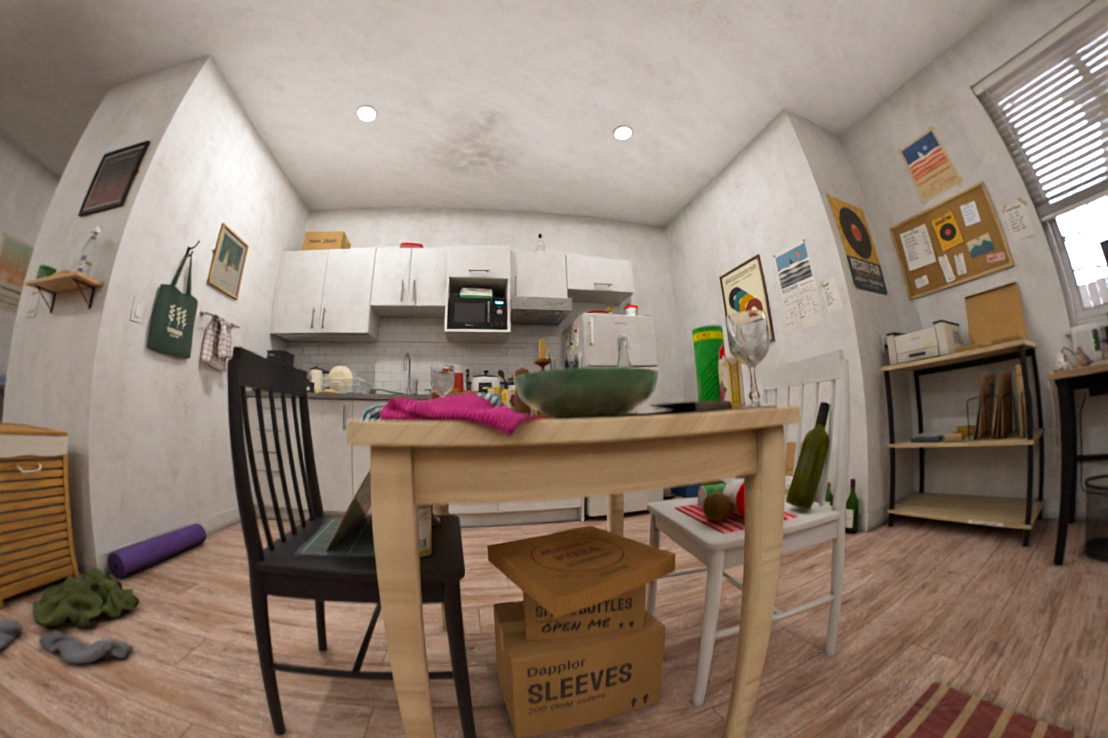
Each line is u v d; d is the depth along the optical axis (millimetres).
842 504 672
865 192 1767
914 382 1498
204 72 1151
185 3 787
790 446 1910
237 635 731
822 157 1749
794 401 1955
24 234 1122
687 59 1554
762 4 1094
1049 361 686
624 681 609
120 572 758
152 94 1042
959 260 1171
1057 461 600
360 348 2821
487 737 535
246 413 601
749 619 481
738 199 2397
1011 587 433
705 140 2227
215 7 890
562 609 554
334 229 2952
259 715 458
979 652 323
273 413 728
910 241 1484
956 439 1022
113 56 813
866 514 1339
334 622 951
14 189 922
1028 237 739
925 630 512
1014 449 850
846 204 1702
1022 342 675
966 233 1099
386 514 404
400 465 417
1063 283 607
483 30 1428
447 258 2748
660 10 1264
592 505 2312
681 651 813
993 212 907
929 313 1413
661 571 678
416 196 2953
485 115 2073
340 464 2110
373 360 2825
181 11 815
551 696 570
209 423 1653
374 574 549
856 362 1503
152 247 1138
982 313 1042
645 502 2378
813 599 907
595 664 604
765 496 499
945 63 889
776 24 1185
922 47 918
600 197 3070
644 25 1370
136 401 1086
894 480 1311
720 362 641
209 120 1332
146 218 1063
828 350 1696
